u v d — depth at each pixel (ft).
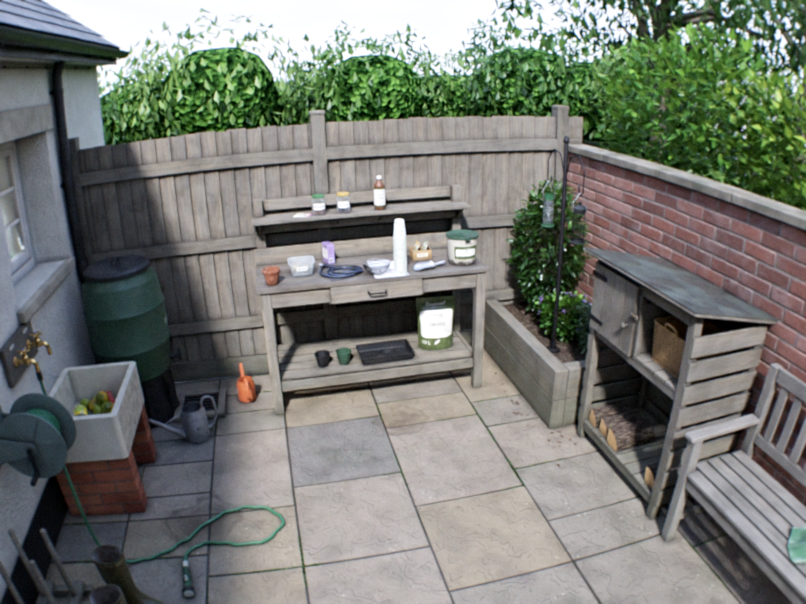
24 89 8.867
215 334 13.501
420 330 13.214
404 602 7.658
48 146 10.213
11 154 9.805
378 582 8.028
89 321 10.773
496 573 8.095
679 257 10.027
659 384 8.498
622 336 9.304
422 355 13.044
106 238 12.086
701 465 7.911
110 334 10.729
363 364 12.654
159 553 8.380
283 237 12.932
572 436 11.272
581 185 13.257
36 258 10.919
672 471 8.451
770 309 7.858
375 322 14.262
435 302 13.075
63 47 8.949
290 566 8.328
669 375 8.465
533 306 13.424
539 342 12.265
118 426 8.621
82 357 11.588
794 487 7.397
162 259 12.574
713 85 10.650
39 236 10.777
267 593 7.801
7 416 7.351
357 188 12.998
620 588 7.569
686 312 7.685
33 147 10.109
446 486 10.058
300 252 12.808
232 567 8.265
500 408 12.370
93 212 11.836
